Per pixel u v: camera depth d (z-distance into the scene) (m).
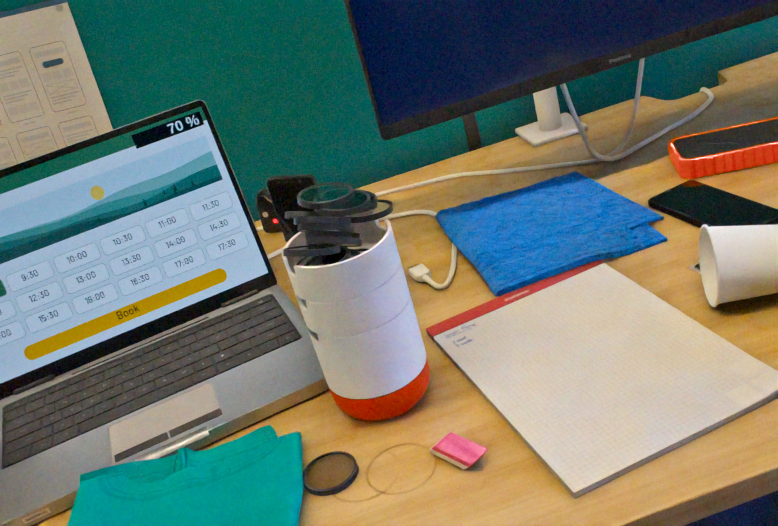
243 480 0.764
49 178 0.988
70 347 1.006
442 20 0.973
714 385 0.722
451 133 1.354
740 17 1.050
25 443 0.893
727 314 0.814
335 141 1.319
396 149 1.345
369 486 0.729
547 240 0.999
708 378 0.731
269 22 1.226
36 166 0.983
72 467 0.833
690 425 0.687
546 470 0.693
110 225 1.010
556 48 1.016
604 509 0.642
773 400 0.697
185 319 1.041
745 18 1.052
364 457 0.764
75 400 0.948
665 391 0.730
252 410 0.842
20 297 0.987
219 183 1.043
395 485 0.722
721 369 0.737
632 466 0.668
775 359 0.741
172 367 0.955
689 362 0.756
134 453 0.828
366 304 0.735
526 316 0.885
